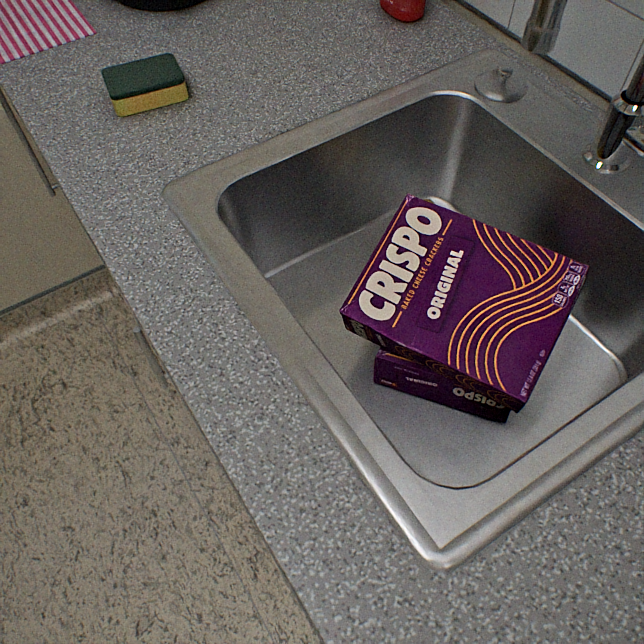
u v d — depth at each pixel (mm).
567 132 719
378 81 786
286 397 524
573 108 743
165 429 1491
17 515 1374
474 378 584
